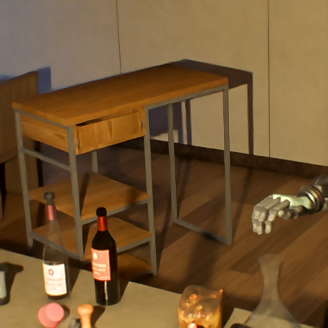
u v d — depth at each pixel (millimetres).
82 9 7023
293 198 2125
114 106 4693
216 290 2741
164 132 6967
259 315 2766
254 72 6411
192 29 6569
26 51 7442
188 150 6902
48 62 7356
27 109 4765
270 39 6271
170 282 5042
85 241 4964
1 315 2833
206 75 5195
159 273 5150
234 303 4790
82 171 6751
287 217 2082
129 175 6632
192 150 6883
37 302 2902
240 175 6536
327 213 5838
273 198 2135
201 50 6582
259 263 5214
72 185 4643
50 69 7367
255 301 4801
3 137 5823
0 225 5880
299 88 6268
